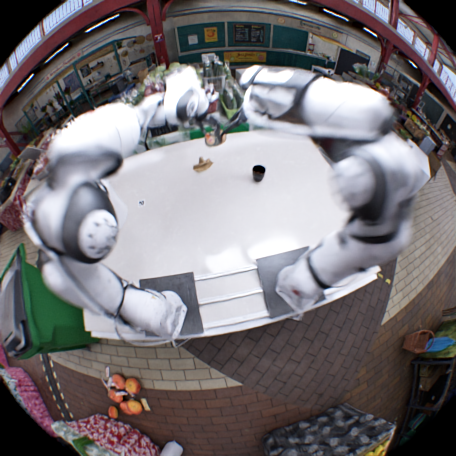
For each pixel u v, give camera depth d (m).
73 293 0.192
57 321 0.752
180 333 0.664
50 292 0.852
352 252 0.279
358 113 0.180
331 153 1.517
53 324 0.687
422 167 0.812
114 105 1.809
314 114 0.266
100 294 0.249
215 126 0.573
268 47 4.073
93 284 0.234
